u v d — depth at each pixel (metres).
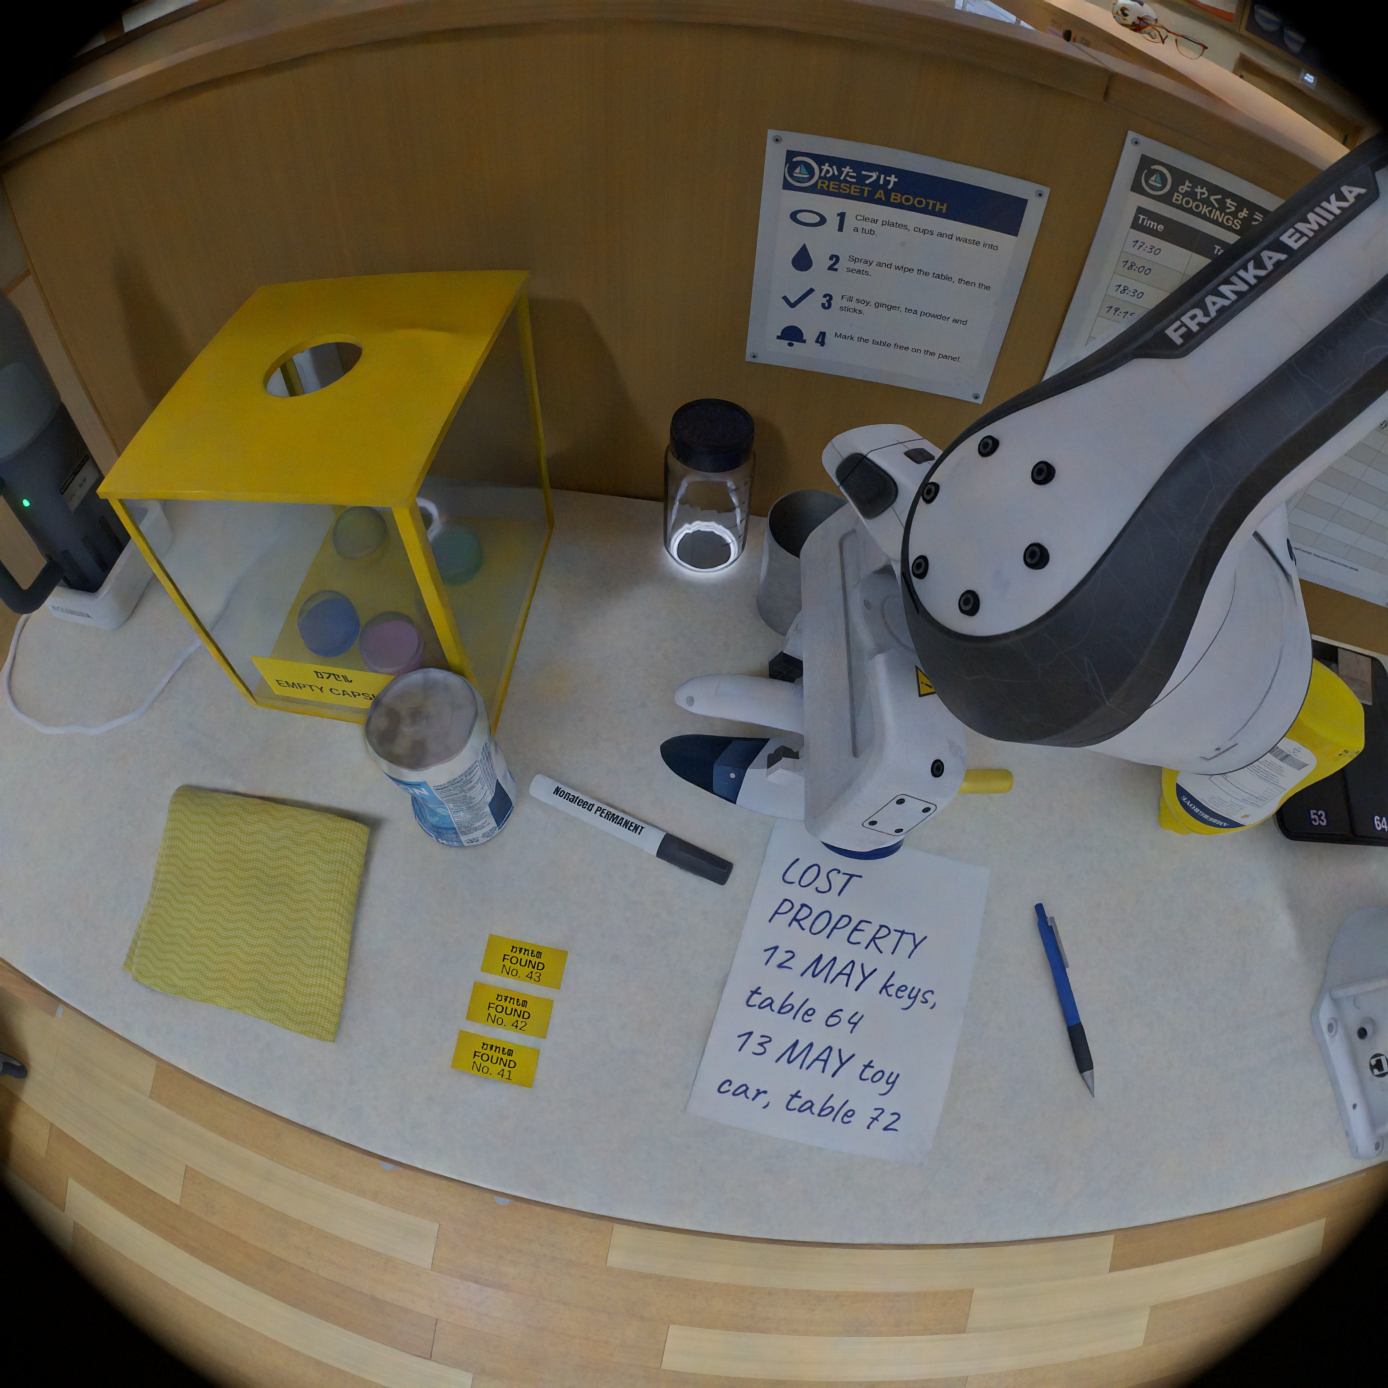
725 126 0.378
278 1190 0.967
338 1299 0.865
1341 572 0.543
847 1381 0.840
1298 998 0.416
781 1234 0.351
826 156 0.381
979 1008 0.429
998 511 0.179
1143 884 0.474
